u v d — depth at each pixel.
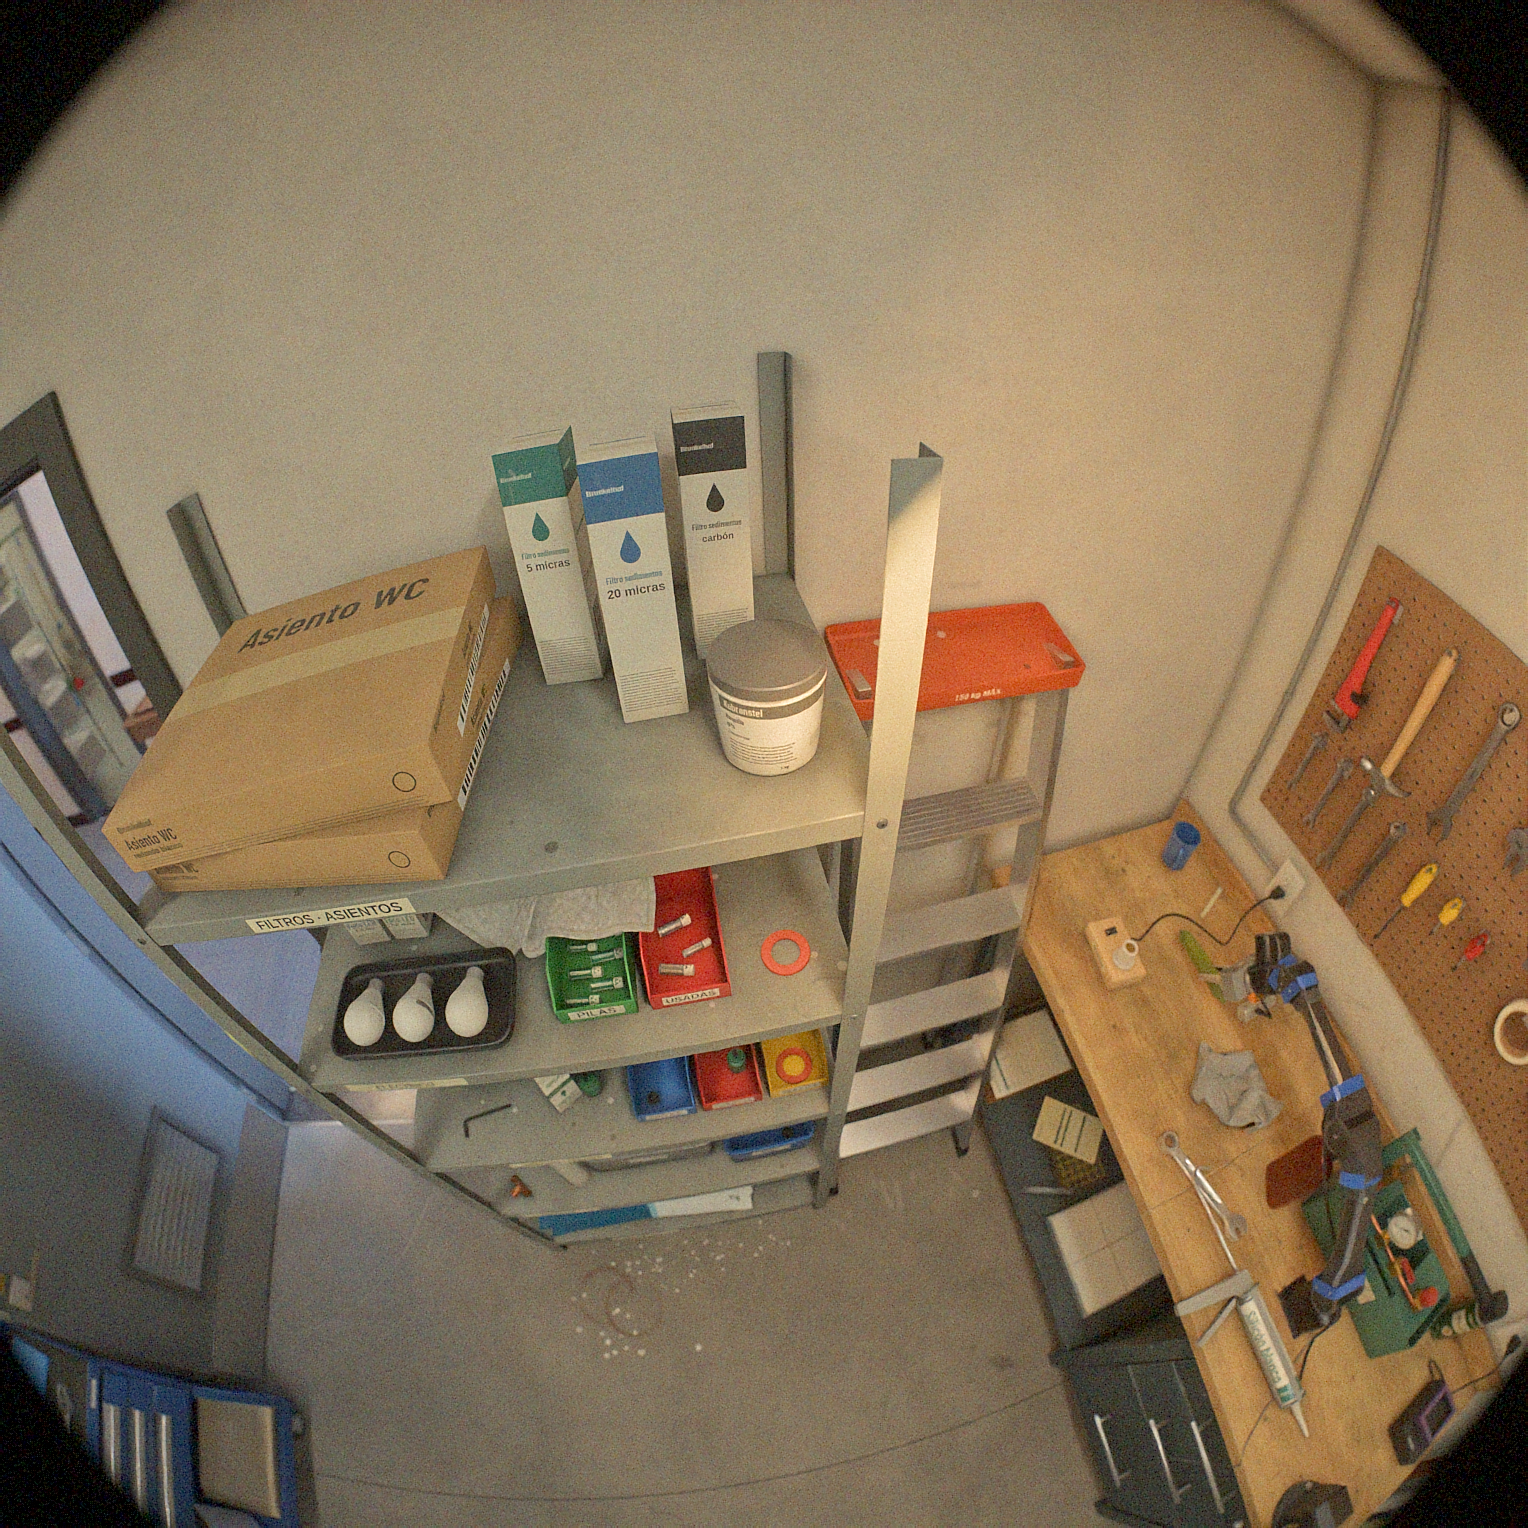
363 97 0.381
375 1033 0.730
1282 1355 0.583
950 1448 1.136
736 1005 0.811
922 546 0.398
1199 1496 0.593
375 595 0.656
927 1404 1.236
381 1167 1.704
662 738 0.634
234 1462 0.787
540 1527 0.967
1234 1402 0.584
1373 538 0.800
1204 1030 1.097
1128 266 0.657
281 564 0.690
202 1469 0.725
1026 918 1.201
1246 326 0.721
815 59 0.464
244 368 0.522
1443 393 0.566
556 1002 0.777
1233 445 0.863
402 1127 1.816
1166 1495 0.684
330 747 0.457
